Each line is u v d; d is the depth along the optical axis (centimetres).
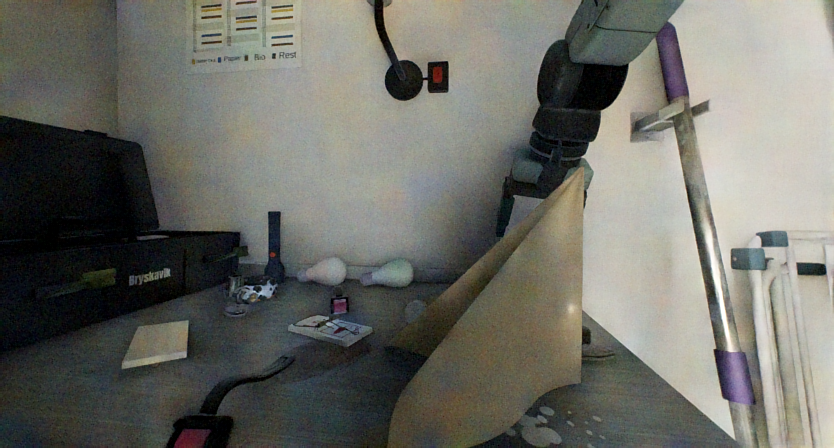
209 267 59.1
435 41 66.0
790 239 53.1
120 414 23.5
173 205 75.7
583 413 23.9
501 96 64.2
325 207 70.1
